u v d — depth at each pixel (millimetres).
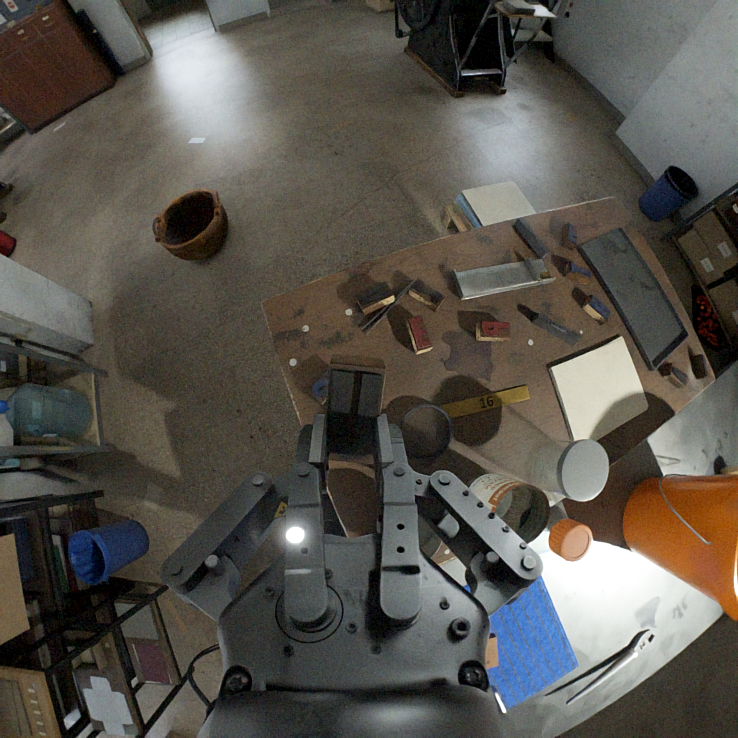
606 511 516
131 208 1796
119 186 1862
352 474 456
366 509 444
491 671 446
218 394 1493
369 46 2205
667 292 515
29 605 792
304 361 493
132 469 1407
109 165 1936
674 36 1220
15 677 502
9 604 602
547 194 1746
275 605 74
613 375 472
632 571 480
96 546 1125
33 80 1760
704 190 1398
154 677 1006
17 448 830
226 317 1580
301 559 84
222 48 2314
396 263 527
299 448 143
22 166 2072
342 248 1652
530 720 412
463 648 63
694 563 306
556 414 467
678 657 1068
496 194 1430
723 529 271
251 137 1897
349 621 70
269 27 2394
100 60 2043
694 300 1549
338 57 2156
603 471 339
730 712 932
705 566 286
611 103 1947
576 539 206
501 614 476
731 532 259
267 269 1634
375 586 82
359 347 497
